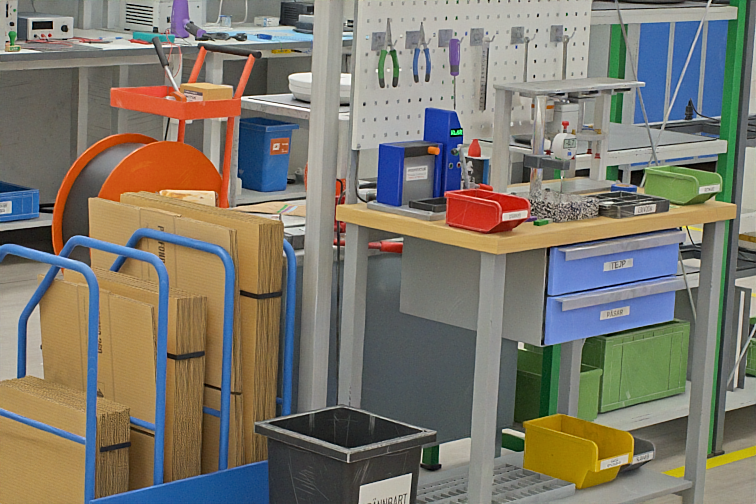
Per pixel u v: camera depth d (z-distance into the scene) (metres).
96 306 4.684
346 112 7.651
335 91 5.083
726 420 6.898
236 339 5.032
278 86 9.862
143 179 7.270
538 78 5.480
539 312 4.934
